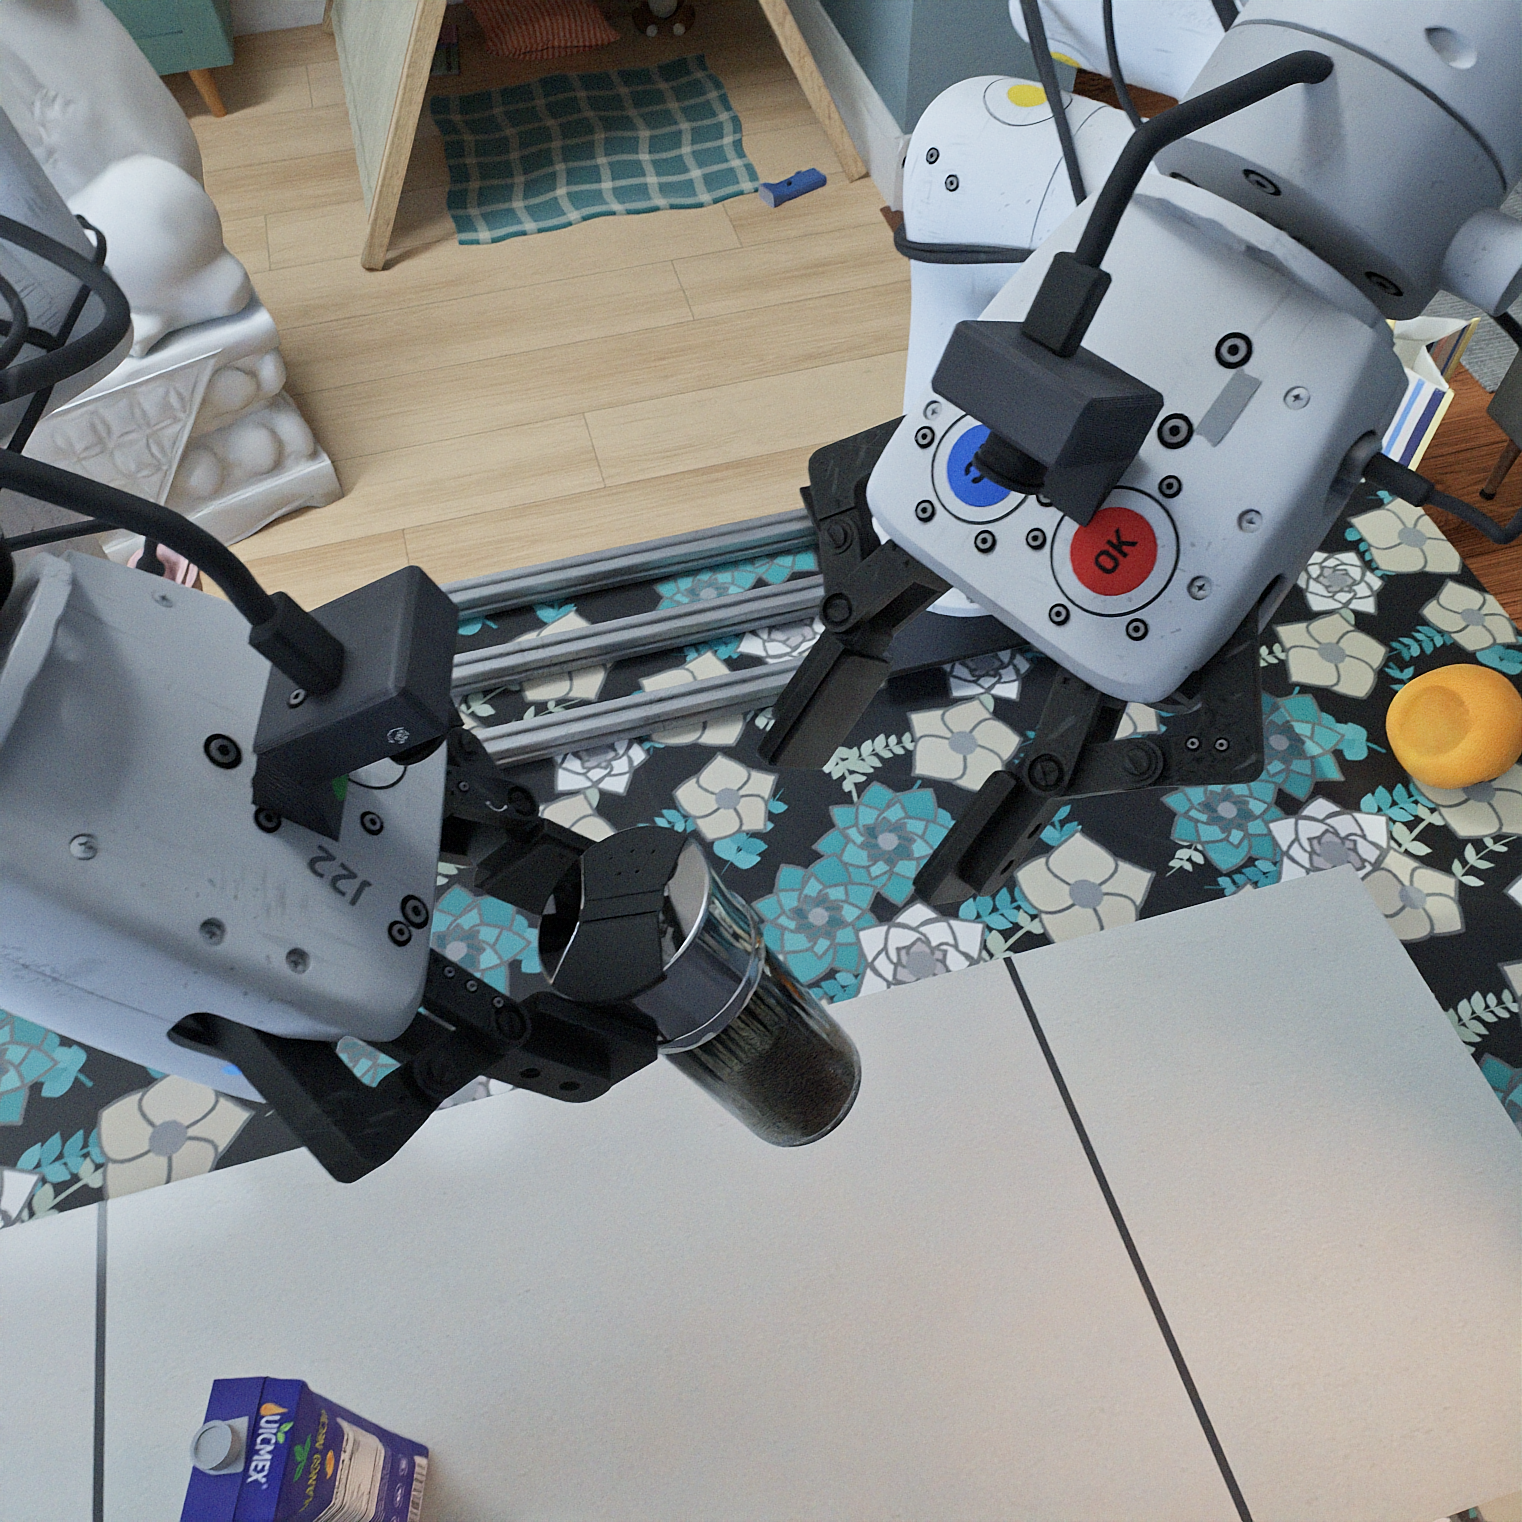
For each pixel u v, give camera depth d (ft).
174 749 0.862
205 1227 2.159
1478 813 2.605
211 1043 0.917
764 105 9.208
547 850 1.139
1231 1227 2.139
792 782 2.668
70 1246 2.144
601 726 2.675
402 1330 2.063
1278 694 2.784
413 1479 1.866
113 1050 0.881
